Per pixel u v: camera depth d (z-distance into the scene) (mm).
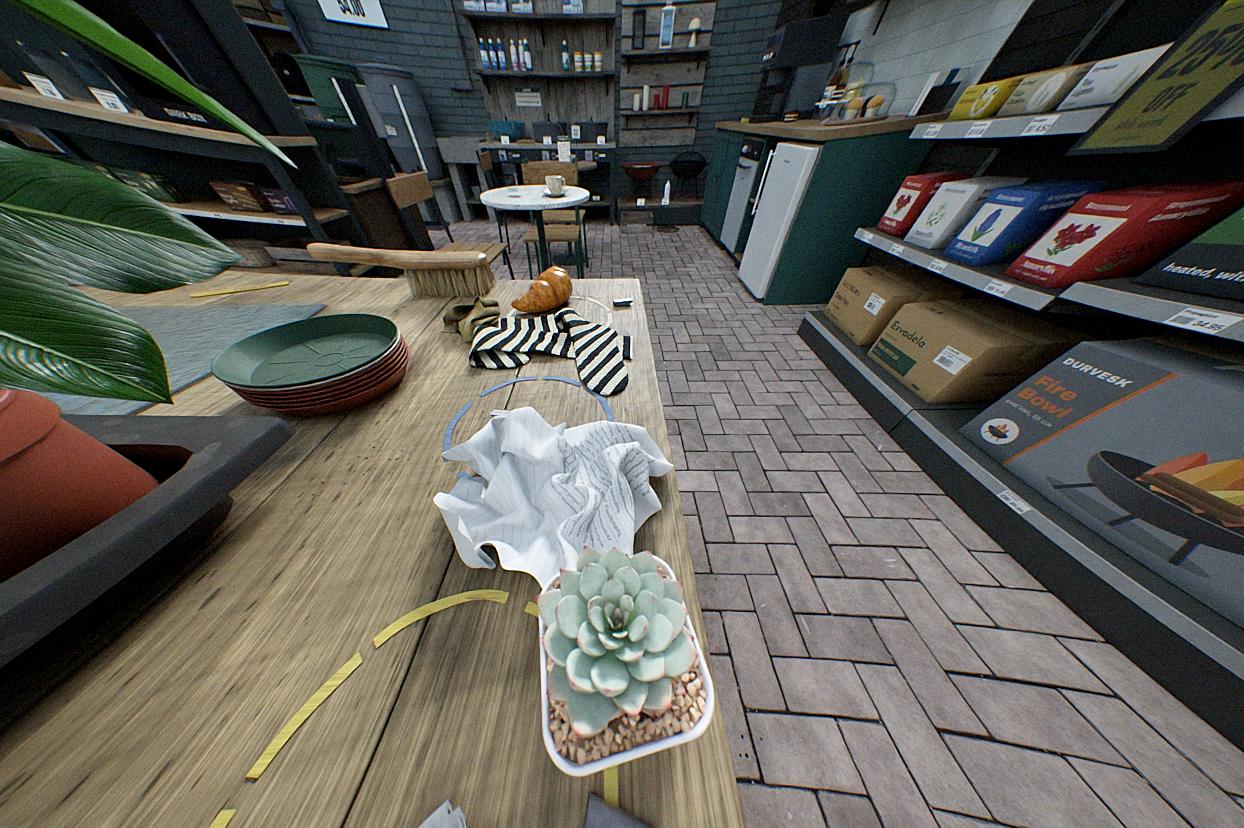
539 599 136
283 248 2358
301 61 3462
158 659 201
